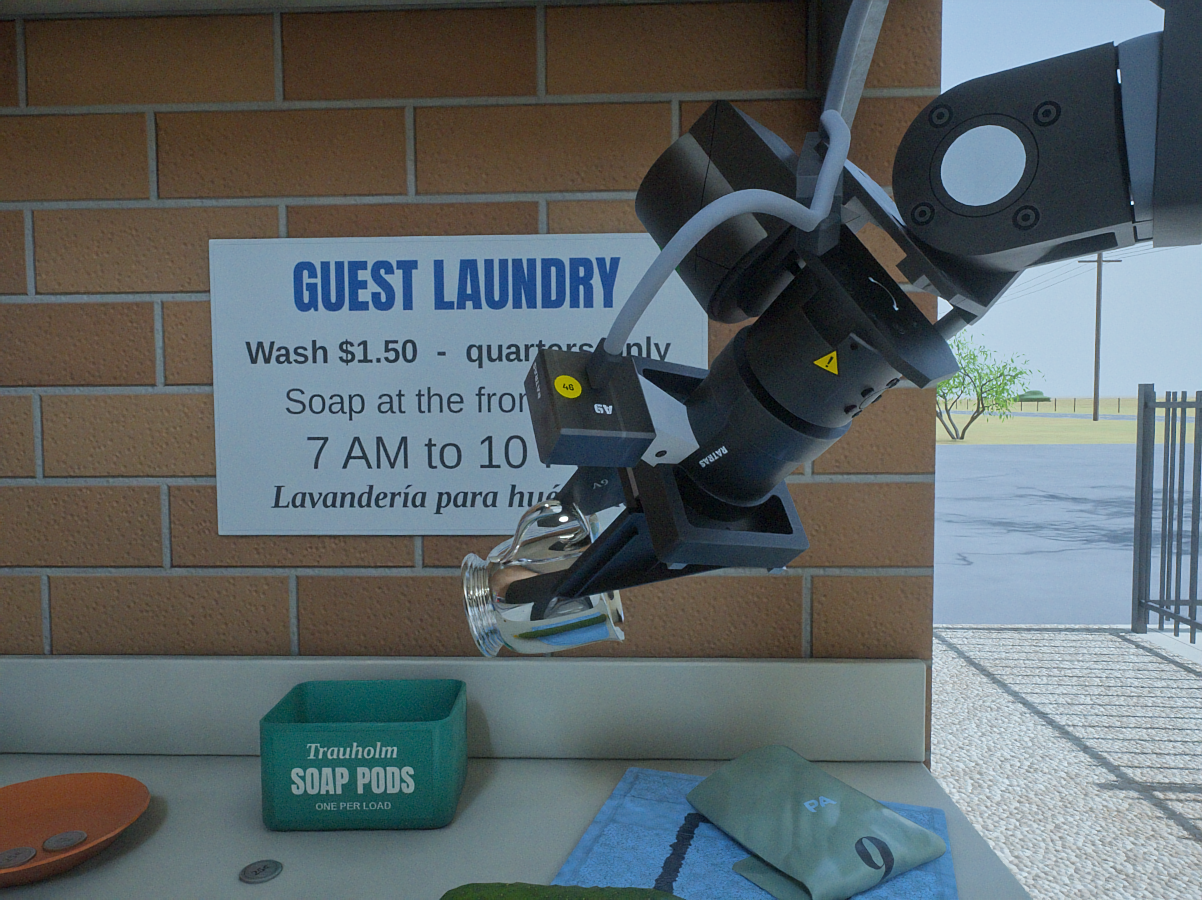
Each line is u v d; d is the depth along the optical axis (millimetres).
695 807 562
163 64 675
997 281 327
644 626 685
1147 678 3577
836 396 318
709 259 330
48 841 544
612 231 668
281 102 673
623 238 664
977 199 283
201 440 691
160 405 690
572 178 667
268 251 675
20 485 699
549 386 321
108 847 549
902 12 650
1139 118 250
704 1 656
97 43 676
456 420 677
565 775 650
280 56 671
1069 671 3677
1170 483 4232
